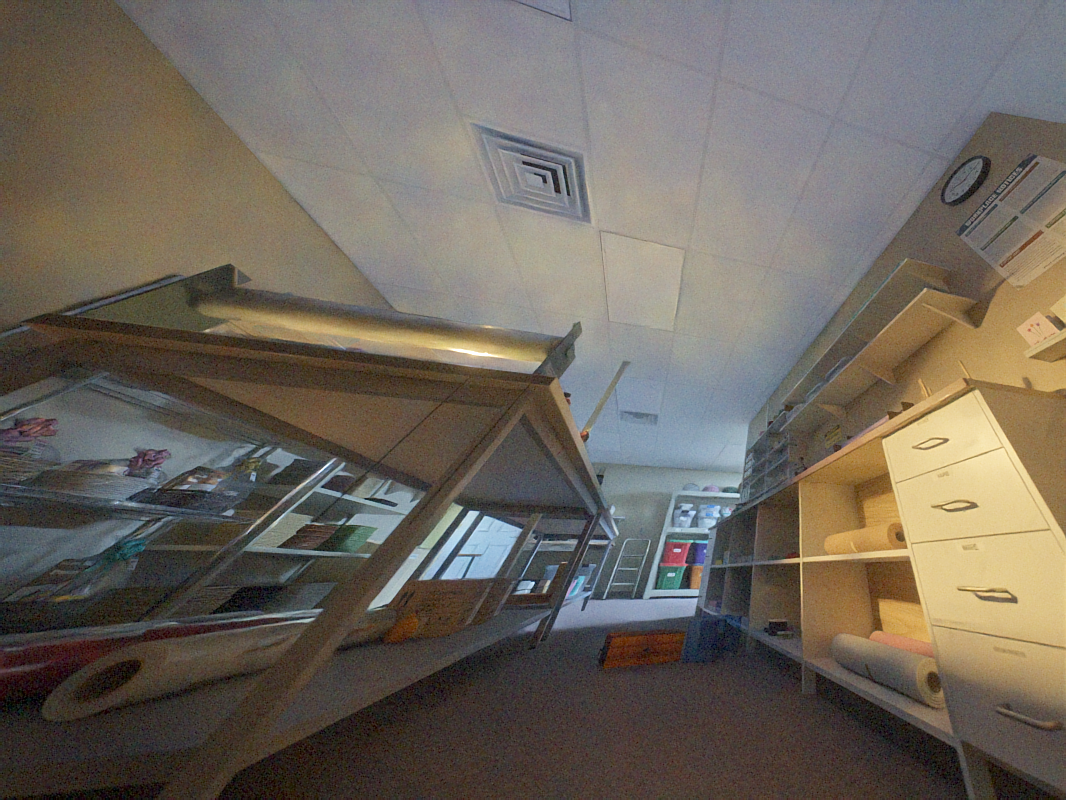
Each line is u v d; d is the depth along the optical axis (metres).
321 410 0.956
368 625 0.937
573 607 3.965
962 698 0.647
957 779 0.652
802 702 1.073
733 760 0.742
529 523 2.326
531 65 1.523
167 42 1.456
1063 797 0.490
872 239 2.317
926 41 1.454
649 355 3.560
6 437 1.280
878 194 2.043
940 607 0.751
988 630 0.640
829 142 1.795
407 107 1.660
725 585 2.519
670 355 3.557
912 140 1.789
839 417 2.130
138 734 0.439
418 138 1.779
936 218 1.858
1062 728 0.496
